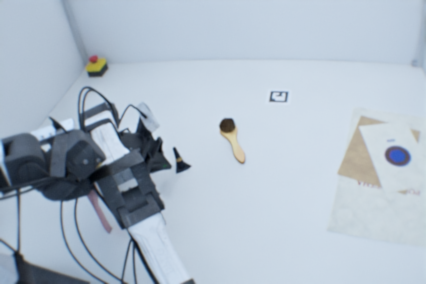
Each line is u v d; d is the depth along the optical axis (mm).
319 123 1055
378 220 781
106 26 1418
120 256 837
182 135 1119
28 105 1236
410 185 828
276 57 1341
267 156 997
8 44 1106
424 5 1016
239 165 991
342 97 1123
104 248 860
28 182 508
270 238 810
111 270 810
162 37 1398
